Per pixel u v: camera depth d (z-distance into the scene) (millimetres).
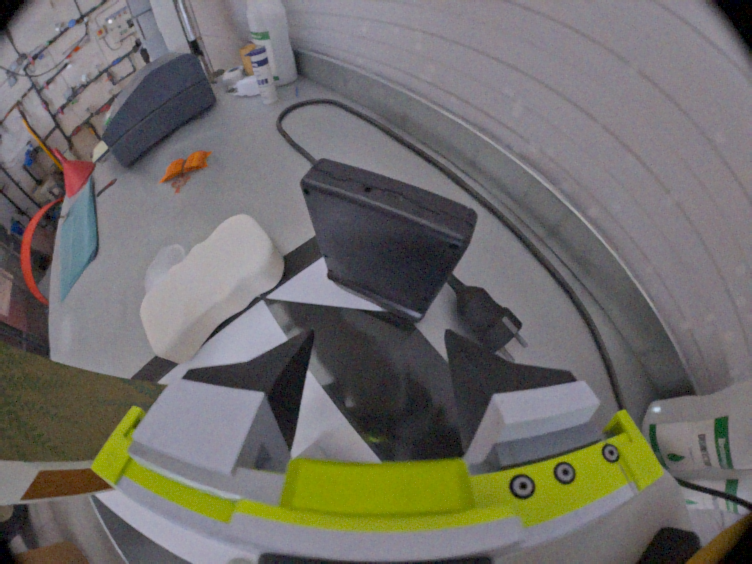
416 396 189
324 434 177
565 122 167
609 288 196
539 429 60
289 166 291
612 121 126
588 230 189
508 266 235
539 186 211
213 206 270
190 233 255
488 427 68
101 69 921
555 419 58
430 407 185
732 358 73
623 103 106
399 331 209
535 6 101
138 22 235
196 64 286
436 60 227
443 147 286
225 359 199
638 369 186
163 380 188
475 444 76
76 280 234
